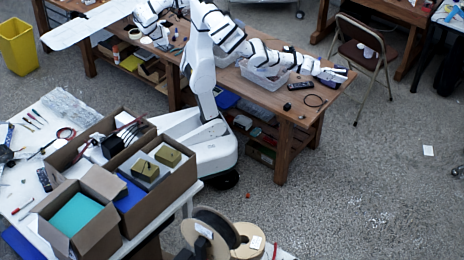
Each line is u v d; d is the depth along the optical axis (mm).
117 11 3558
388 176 3682
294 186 3600
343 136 3970
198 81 2997
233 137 3397
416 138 3972
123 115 2667
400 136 3984
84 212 2133
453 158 3823
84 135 2548
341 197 3536
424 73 4585
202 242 1658
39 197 2528
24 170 2654
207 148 3320
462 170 3626
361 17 4605
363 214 3432
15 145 2784
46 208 2098
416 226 3363
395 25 5080
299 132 3661
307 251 3217
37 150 2754
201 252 1667
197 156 3267
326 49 4806
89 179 2198
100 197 2167
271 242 3261
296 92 3209
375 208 3470
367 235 3309
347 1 4785
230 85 3244
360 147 3888
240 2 5031
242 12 5245
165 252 3074
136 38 3592
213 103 3236
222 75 3315
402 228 3351
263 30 5011
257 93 3193
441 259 3175
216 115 3316
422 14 3952
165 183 2387
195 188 2600
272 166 3689
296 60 2997
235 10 5271
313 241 3272
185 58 3124
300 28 5055
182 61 3099
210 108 3254
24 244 2988
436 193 3572
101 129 2631
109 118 2644
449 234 3316
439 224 3376
